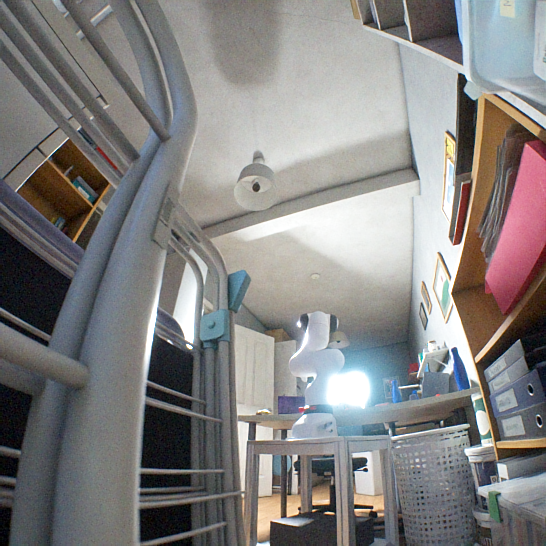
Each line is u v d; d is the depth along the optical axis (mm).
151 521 146
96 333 73
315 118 1757
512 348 530
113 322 76
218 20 1238
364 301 3744
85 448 51
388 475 831
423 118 1407
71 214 1505
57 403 68
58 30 217
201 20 1231
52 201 1408
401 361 4827
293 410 1546
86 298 95
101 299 81
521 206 365
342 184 2208
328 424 940
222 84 1567
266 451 884
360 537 659
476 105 508
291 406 1560
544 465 409
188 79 224
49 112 177
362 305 3835
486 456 635
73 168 1551
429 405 1227
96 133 206
